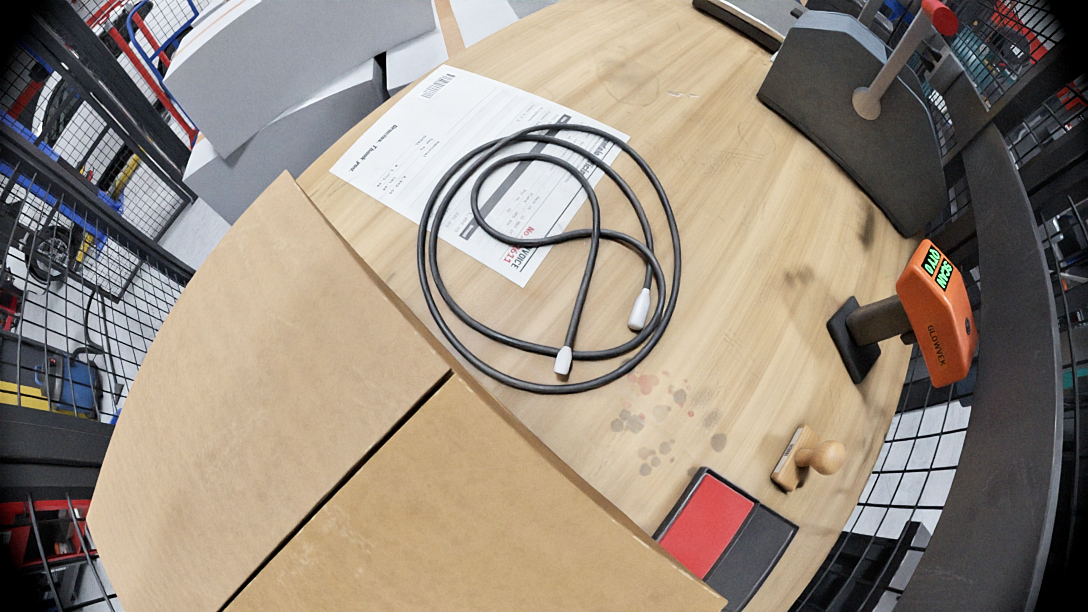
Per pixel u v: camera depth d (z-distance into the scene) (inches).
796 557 10.11
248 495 4.10
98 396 38.84
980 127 7.67
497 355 12.79
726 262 13.98
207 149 24.64
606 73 17.35
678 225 14.44
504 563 4.06
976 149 8.37
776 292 13.62
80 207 12.44
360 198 14.77
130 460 3.84
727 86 17.58
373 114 16.42
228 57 16.45
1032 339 3.38
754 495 11.16
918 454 41.44
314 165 15.47
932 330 7.36
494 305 13.34
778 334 13.07
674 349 12.90
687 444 11.86
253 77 19.96
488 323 13.13
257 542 3.84
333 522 4.12
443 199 14.34
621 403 12.32
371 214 14.50
